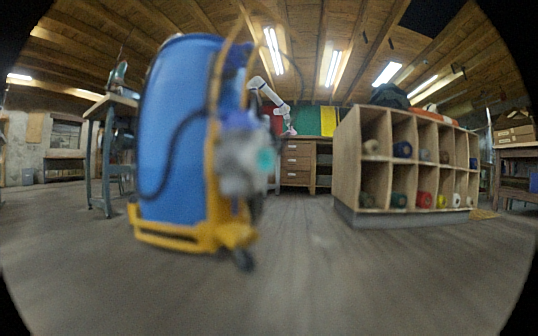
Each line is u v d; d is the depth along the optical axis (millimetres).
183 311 273
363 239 699
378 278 385
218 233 487
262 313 303
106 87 688
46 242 253
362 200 846
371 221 837
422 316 181
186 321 246
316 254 594
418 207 765
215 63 440
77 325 94
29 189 905
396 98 933
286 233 827
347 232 810
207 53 485
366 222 844
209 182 473
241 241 484
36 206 493
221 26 1910
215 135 498
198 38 469
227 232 471
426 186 773
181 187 504
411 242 576
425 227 725
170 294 321
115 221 738
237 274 460
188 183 512
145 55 2208
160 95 464
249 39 2145
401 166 868
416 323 171
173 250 560
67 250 300
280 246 674
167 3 1125
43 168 1791
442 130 702
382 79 2909
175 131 331
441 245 462
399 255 490
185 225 523
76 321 101
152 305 262
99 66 1854
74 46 815
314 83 3759
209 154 461
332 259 545
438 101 2593
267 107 5447
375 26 1458
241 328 252
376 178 920
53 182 2241
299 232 840
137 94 1072
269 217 1119
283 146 639
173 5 1205
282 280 436
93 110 689
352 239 713
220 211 532
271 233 825
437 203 690
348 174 964
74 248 336
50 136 1938
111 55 1739
